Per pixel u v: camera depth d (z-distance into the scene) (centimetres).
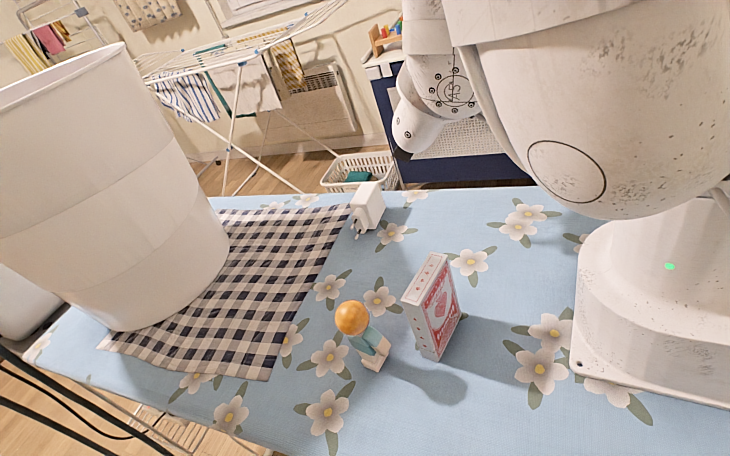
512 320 37.7
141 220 45.6
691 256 23.2
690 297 25.2
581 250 32.3
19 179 36.6
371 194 53.2
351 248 53.3
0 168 35.5
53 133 36.8
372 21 210.7
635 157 12.6
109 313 50.4
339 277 49.7
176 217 49.5
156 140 46.8
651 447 27.2
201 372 44.8
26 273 44.6
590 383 31.4
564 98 12.7
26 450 160.3
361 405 36.0
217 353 46.3
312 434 35.4
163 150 48.0
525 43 12.5
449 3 14.9
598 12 10.4
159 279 49.9
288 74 212.9
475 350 36.6
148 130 45.6
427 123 36.0
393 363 38.2
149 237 46.9
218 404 40.9
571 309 36.7
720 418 27.2
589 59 11.4
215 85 220.2
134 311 50.8
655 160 12.5
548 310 37.4
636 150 12.5
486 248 45.7
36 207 38.5
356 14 211.1
